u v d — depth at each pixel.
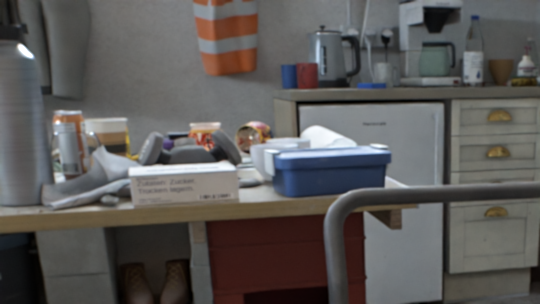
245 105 2.981
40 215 1.019
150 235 3.035
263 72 2.961
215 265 1.314
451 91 2.600
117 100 2.839
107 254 2.704
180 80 2.881
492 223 2.840
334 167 1.136
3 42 1.013
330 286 0.775
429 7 2.736
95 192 1.080
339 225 0.784
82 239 2.659
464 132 2.682
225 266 1.320
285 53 2.962
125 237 3.009
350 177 1.153
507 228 2.866
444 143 2.748
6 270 2.629
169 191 1.066
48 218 1.023
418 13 2.736
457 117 2.656
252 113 2.999
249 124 1.718
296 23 2.938
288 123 2.572
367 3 2.885
